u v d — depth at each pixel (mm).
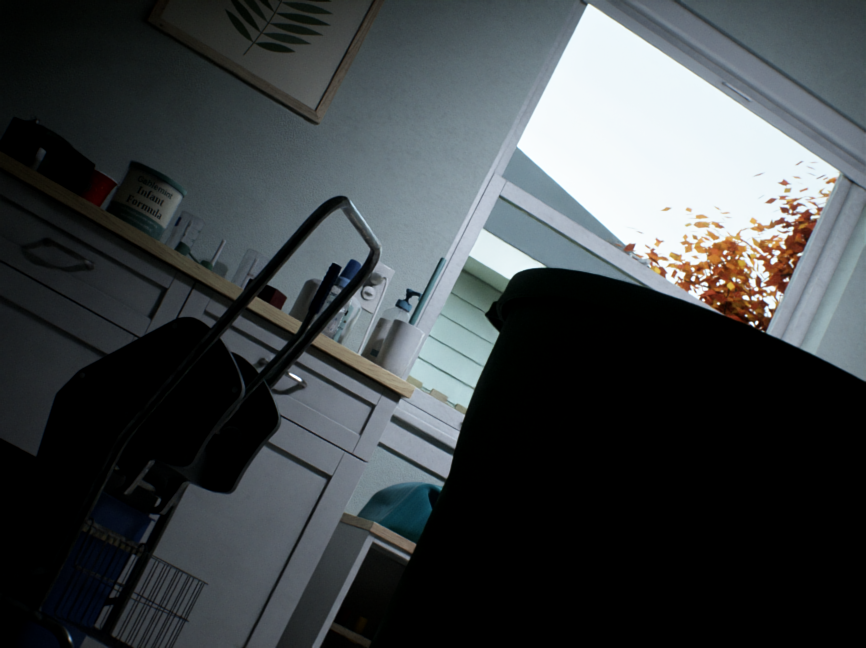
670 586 1923
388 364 3924
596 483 1994
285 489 3847
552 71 4682
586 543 1975
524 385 2099
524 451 2048
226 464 3235
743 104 4768
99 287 3716
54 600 3034
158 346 3087
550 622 1962
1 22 4094
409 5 4419
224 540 3803
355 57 4374
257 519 3827
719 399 1959
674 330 1978
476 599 2003
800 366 1938
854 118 4837
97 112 4168
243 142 4282
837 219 4956
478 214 4577
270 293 3940
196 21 4232
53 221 3678
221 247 4162
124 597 2951
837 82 4820
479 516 2079
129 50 4192
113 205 3795
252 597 3823
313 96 4326
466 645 1986
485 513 2073
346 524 4136
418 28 4427
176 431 3039
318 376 3871
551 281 2121
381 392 3910
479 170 4479
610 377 1989
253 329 3817
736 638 1929
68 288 3688
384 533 3990
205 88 4252
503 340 2210
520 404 2088
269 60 4290
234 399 3033
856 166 4890
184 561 3775
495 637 1985
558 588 1972
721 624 1929
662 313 1993
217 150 4262
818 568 1933
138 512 3168
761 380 1942
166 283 3755
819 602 1933
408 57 4418
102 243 3711
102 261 3719
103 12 4172
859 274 4842
